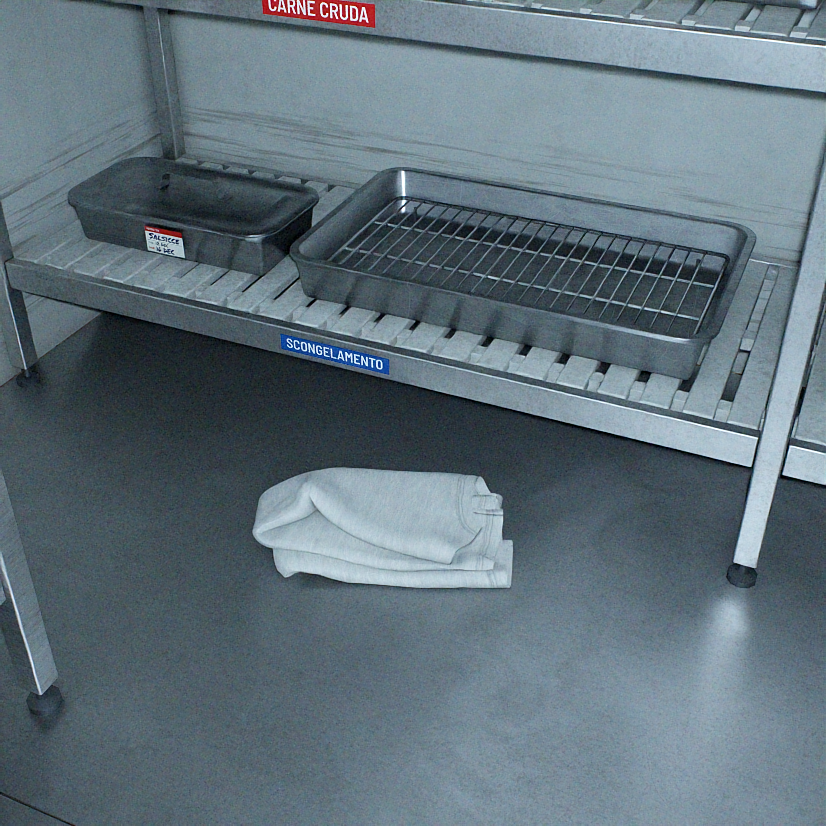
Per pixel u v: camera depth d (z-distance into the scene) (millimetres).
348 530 1232
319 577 1234
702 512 1330
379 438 1456
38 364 1608
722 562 1256
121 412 1505
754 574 1226
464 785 1005
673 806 987
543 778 1012
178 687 1101
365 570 1216
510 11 989
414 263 1385
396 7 1032
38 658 1033
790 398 1074
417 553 1215
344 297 1335
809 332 1030
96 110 1609
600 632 1165
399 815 979
